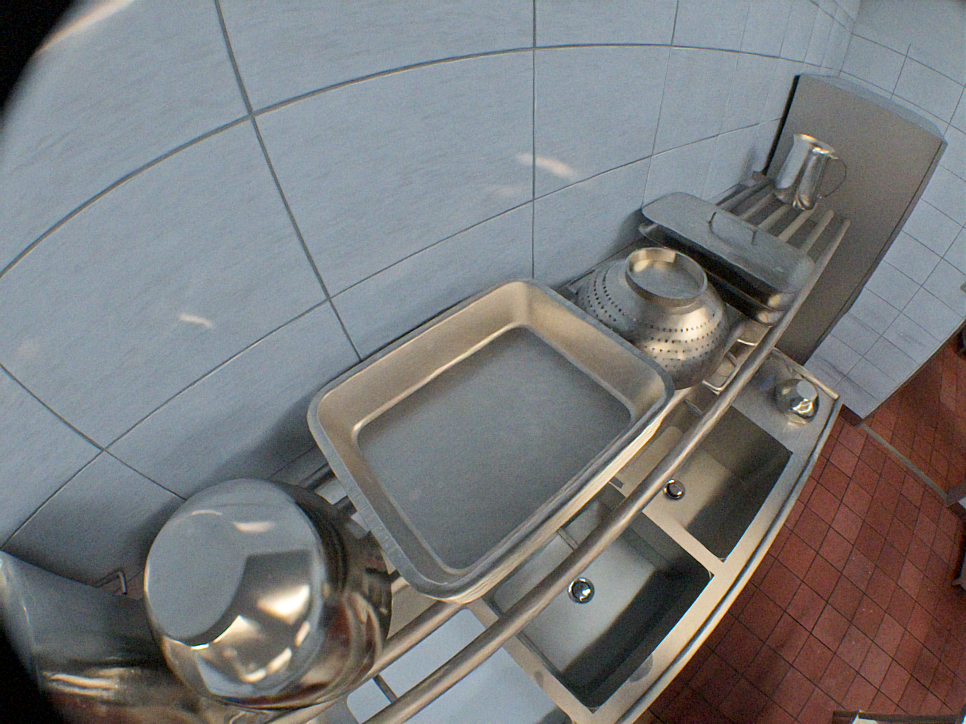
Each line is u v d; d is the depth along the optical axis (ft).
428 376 1.526
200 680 0.587
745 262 1.883
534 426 1.396
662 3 1.301
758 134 3.013
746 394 4.339
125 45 0.388
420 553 1.037
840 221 3.044
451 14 0.870
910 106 3.357
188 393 1.018
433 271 1.518
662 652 2.688
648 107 1.751
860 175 2.875
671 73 1.680
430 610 1.155
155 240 0.715
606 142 1.723
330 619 0.808
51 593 0.481
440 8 0.837
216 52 0.557
